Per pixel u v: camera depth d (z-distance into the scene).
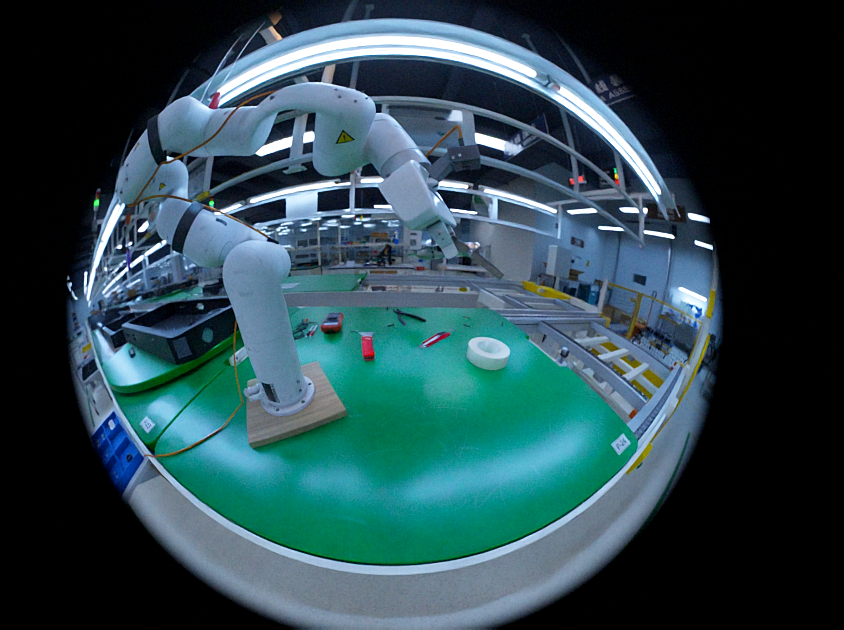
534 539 0.076
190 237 0.151
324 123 0.131
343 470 0.216
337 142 0.160
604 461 0.126
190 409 0.233
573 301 1.306
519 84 0.186
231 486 0.134
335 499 0.169
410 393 0.391
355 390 0.396
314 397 0.342
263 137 0.148
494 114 0.401
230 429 0.234
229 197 3.838
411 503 0.170
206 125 0.074
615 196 0.663
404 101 0.409
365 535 0.123
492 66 0.159
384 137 0.184
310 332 0.672
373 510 0.159
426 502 0.170
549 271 2.083
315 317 0.822
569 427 0.235
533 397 0.341
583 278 4.669
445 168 0.196
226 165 3.817
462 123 0.445
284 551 0.077
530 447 0.225
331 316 0.729
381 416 0.329
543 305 1.332
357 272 3.595
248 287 0.208
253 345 0.241
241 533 0.074
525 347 0.563
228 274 0.190
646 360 0.405
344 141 0.161
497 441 0.255
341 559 0.086
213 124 0.080
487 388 0.393
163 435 0.134
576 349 0.620
